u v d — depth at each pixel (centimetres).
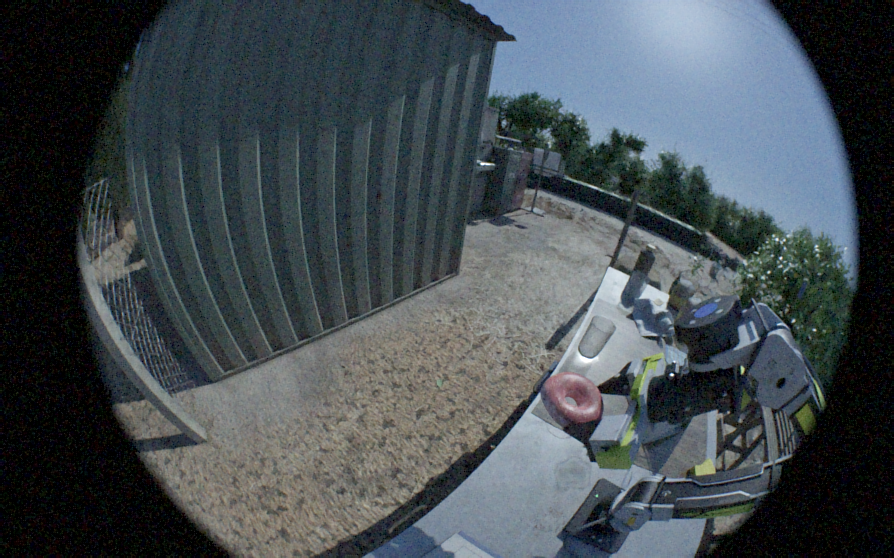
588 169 1167.9
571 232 439.8
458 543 17.2
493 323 189.5
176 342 75.6
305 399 97.7
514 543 17.3
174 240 50.6
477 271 261.0
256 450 56.4
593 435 16.1
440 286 226.1
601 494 23.9
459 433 103.1
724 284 342.1
